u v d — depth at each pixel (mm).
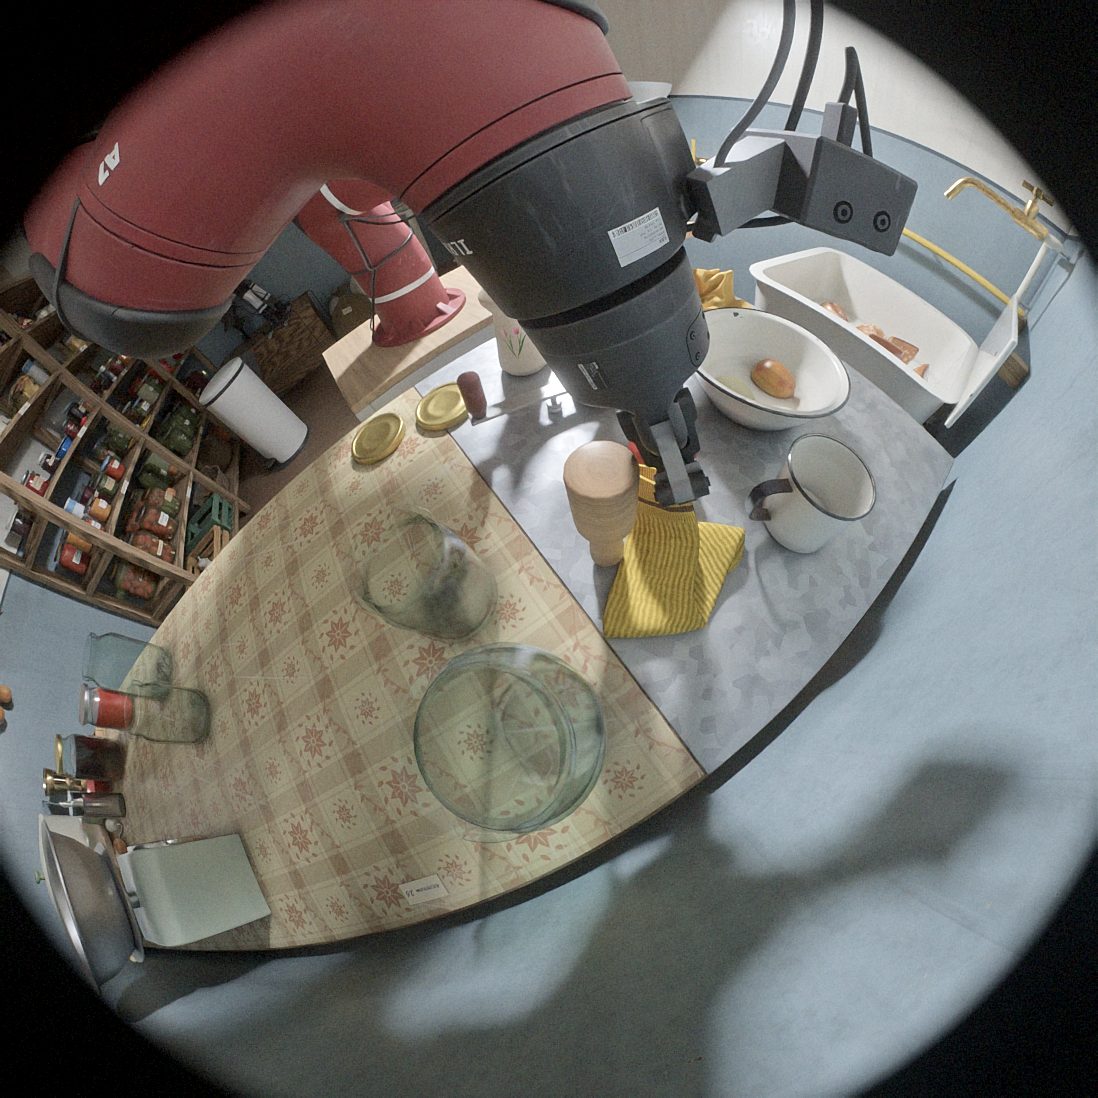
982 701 71
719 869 133
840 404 252
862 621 284
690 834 194
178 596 1260
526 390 425
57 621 506
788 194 56
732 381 319
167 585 1001
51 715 349
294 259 1765
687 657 270
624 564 306
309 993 114
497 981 115
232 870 219
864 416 317
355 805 267
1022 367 144
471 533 356
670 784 233
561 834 233
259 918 198
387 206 358
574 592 311
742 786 209
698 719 249
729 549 277
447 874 230
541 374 433
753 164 55
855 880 63
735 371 375
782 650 253
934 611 162
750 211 70
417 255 441
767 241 742
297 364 2096
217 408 1301
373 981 136
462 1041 64
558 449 376
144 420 1104
